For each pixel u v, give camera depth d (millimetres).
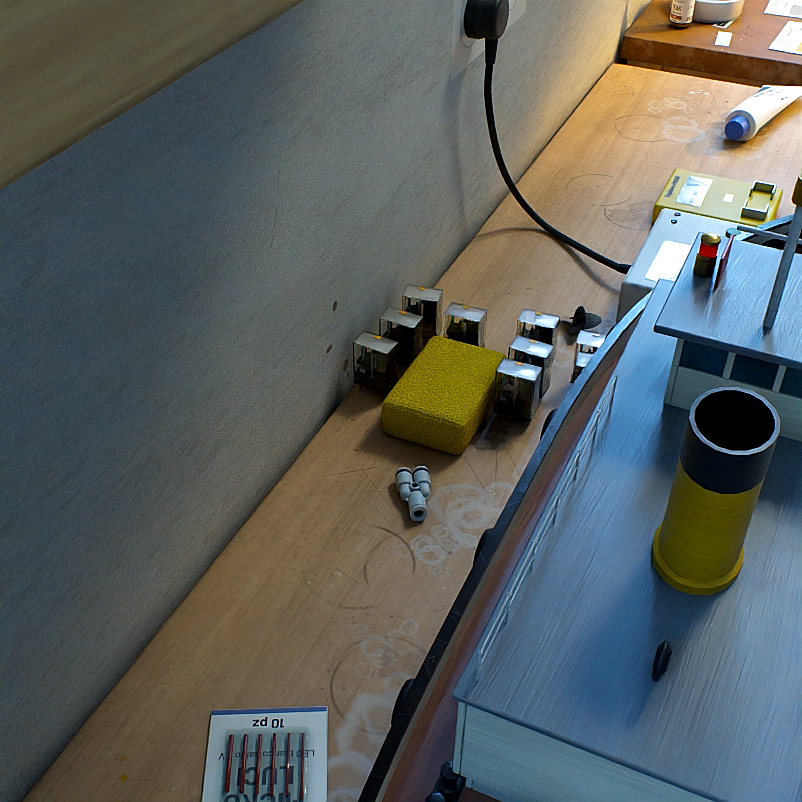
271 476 690
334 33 608
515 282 878
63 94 94
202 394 579
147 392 528
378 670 574
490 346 807
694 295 470
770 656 373
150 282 505
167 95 478
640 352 511
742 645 376
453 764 387
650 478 443
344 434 726
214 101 514
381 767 384
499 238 934
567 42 1067
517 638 377
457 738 376
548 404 753
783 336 447
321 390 728
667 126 1117
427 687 420
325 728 543
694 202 945
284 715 549
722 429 391
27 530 469
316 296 680
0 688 481
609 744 345
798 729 350
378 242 751
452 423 692
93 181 447
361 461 705
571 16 1055
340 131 649
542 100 1039
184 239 522
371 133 691
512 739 362
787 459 453
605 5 1169
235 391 613
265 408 655
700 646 376
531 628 381
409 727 409
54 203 428
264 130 565
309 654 582
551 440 519
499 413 733
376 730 545
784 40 1256
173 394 551
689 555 387
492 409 748
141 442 535
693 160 1055
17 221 411
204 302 555
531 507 510
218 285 564
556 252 916
